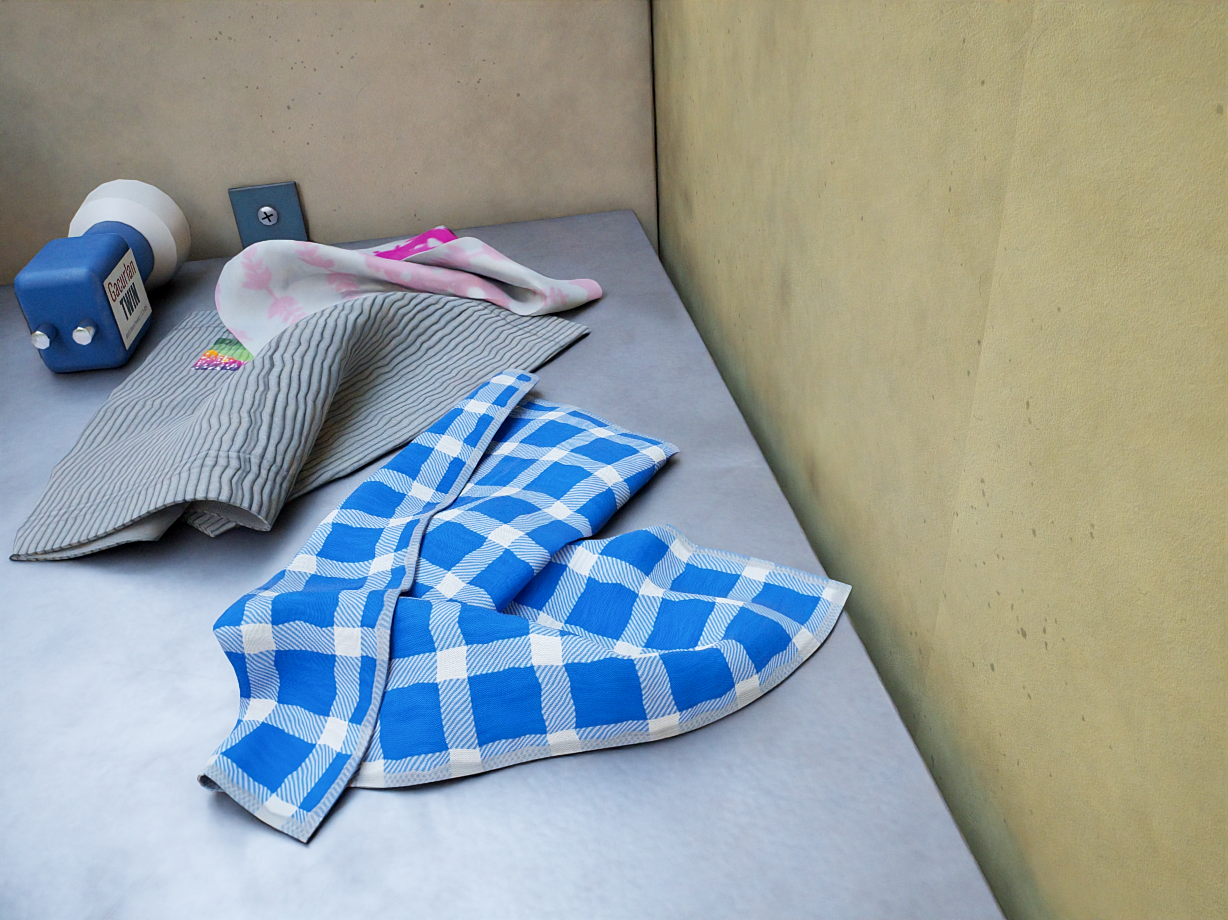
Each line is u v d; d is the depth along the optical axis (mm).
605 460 382
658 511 376
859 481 352
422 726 278
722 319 522
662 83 586
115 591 355
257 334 511
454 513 352
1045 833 251
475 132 604
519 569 325
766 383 455
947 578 290
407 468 386
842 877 248
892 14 273
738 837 259
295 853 262
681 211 584
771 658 300
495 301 508
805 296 383
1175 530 185
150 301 565
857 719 289
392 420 435
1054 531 228
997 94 226
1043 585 237
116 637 335
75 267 470
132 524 366
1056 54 201
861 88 302
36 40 538
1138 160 181
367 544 345
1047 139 209
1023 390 234
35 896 255
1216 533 174
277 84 571
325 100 581
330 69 572
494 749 280
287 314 524
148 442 414
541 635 282
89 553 367
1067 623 228
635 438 405
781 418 439
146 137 575
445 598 313
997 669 266
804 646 309
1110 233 193
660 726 284
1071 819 237
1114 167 188
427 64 579
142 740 297
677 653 285
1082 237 202
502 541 334
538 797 273
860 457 348
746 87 420
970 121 240
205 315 536
